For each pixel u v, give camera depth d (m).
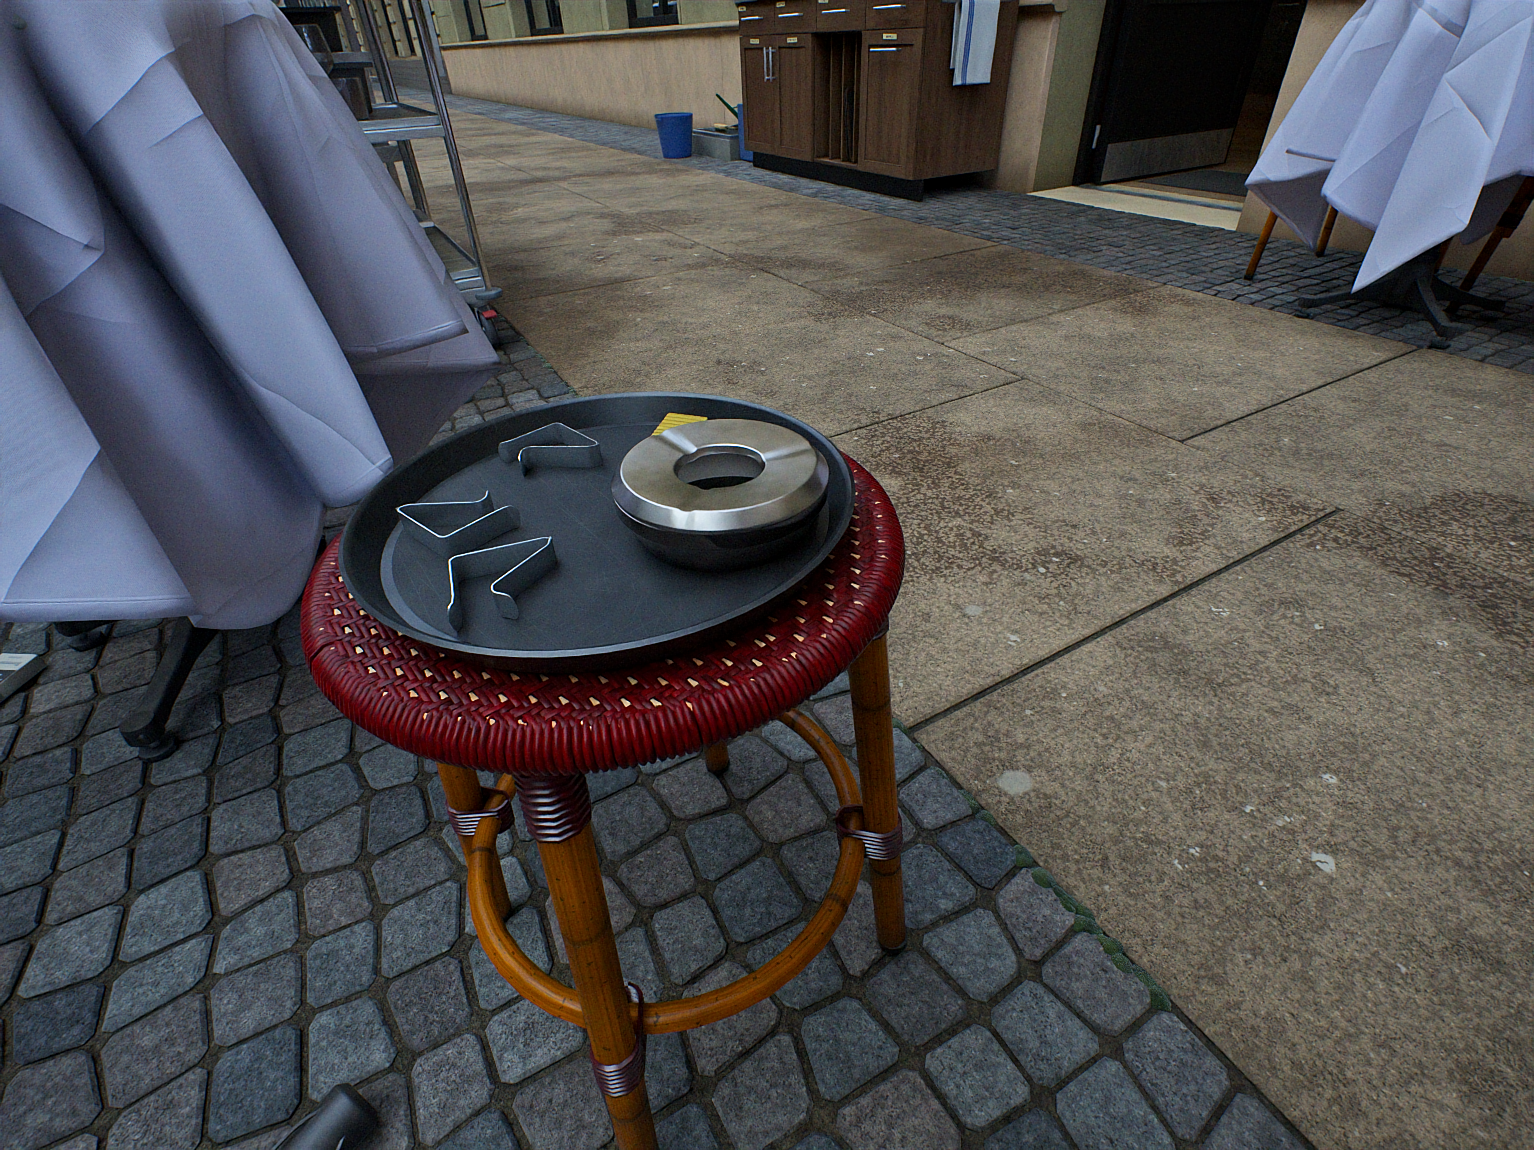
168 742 0.897
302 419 0.728
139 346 0.633
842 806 0.585
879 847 0.572
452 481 0.463
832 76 3.885
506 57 10.548
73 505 0.579
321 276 0.809
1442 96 1.548
